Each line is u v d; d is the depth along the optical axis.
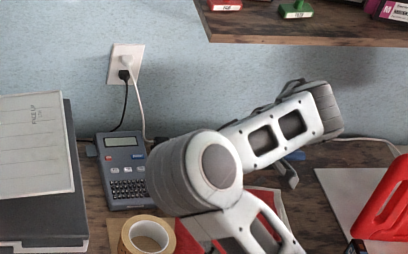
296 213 1.532
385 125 1.737
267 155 0.882
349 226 1.517
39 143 1.267
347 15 1.290
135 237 1.432
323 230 1.505
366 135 1.757
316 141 0.974
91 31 1.442
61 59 1.487
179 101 1.609
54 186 1.192
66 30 1.434
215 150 0.816
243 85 1.593
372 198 1.399
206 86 1.584
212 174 0.803
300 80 1.000
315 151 1.683
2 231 1.181
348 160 1.673
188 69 1.542
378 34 1.255
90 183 1.532
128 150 1.559
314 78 1.600
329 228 1.511
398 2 1.254
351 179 1.622
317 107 0.965
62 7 1.393
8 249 1.186
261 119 0.896
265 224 1.471
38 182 1.200
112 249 1.404
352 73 1.600
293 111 0.951
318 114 0.959
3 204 1.223
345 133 1.744
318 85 0.973
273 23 1.244
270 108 0.979
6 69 1.491
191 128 1.676
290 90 0.991
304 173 1.625
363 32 1.254
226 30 1.213
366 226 1.450
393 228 1.463
